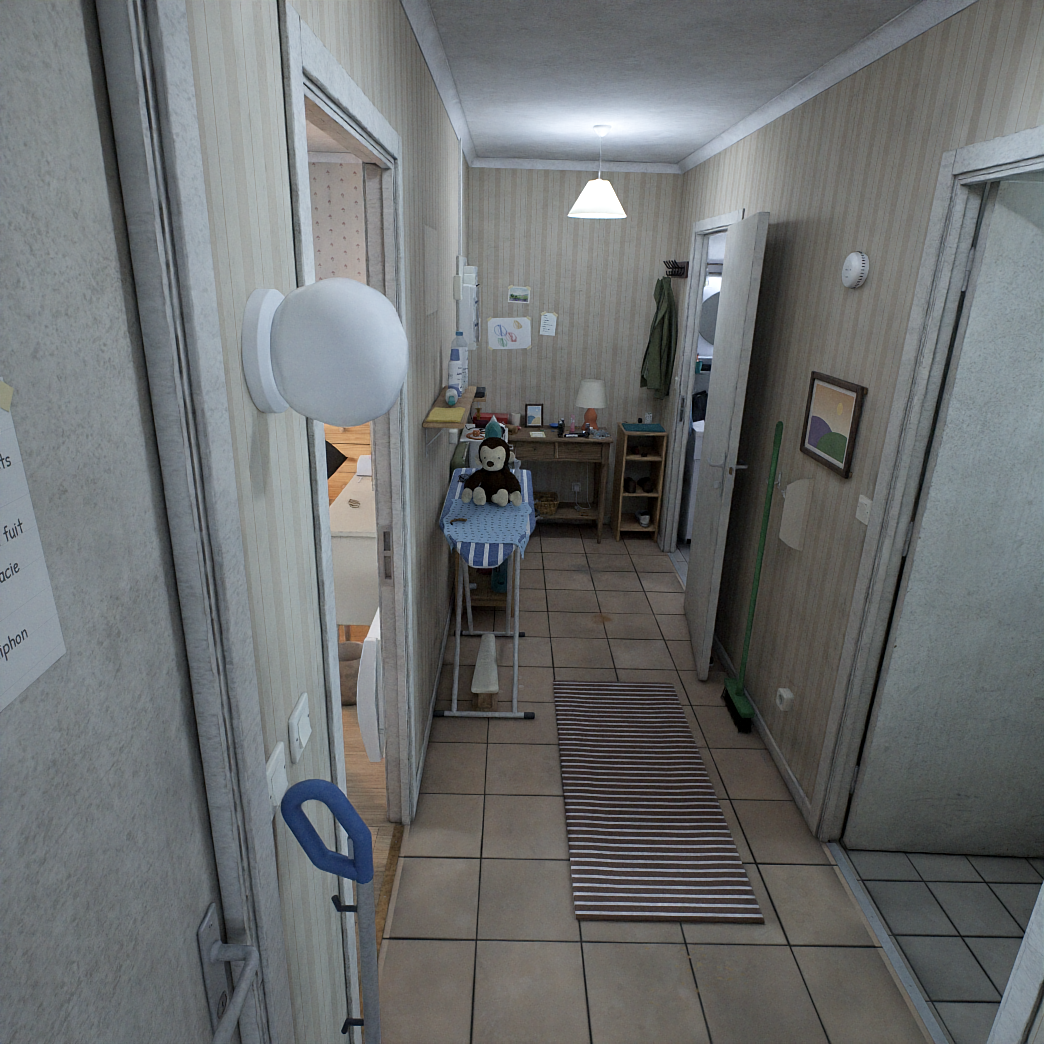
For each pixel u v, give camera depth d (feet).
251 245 2.732
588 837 7.876
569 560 15.574
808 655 8.368
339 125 4.115
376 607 10.298
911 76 6.488
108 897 2.019
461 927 6.788
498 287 16.028
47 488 1.706
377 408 2.833
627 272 15.934
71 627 1.814
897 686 7.149
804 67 8.071
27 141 1.605
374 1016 3.553
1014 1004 4.857
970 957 6.639
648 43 7.402
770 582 9.626
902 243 6.568
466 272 13.619
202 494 2.343
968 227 5.894
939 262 5.987
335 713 4.136
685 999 6.174
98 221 1.887
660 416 16.921
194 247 2.158
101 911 1.985
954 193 5.810
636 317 16.254
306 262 3.328
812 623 8.281
